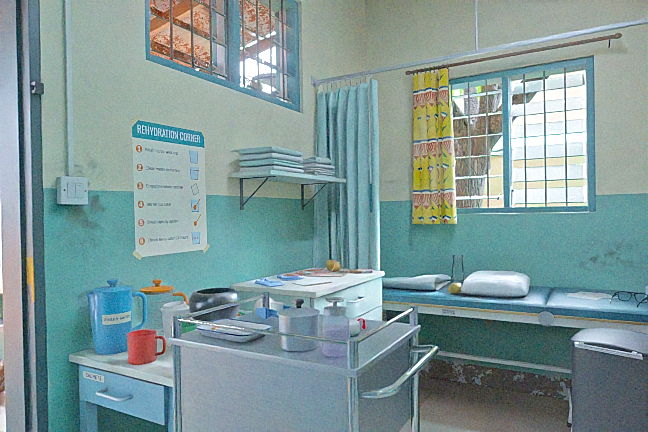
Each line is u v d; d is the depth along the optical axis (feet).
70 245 4.701
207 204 6.425
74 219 4.741
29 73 4.369
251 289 6.578
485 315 7.884
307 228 8.743
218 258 6.606
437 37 10.312
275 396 3.244
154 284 5.617
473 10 9.909
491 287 7.982
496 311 7.746
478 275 8.500
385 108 10.967
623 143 8.578
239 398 3.411
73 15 4.754
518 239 9.525
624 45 8.546
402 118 10.757
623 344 5.855
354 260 8.529
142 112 5.491
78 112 4.792
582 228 8.938
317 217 9.065
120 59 5.236
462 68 10.045
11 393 4.622
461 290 8.205
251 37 12.735
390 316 10.983
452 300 8.116
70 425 4.677
